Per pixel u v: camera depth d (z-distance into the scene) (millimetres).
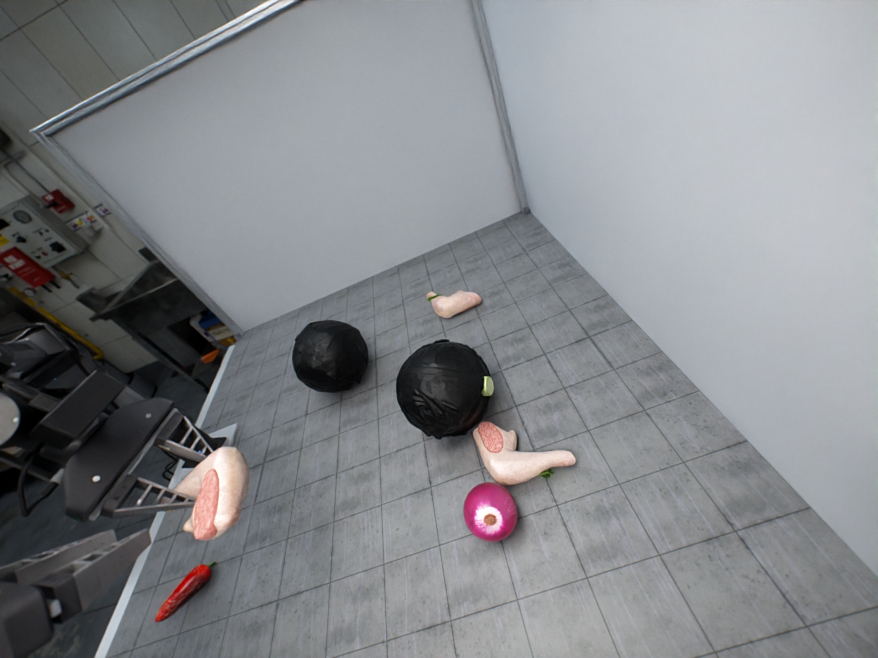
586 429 622
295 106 958
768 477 487
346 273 1270
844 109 255
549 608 473
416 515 624
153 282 2660
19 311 2884
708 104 362
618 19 439
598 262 806
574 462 570
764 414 466
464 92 998
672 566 459
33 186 2374
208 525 370
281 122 975
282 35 870
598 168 635
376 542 616
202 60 875
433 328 963
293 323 1258
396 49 919
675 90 397
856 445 353
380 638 518
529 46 710
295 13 850
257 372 1122
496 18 819
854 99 247
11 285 2689
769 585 417
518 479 571
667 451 553
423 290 1108
